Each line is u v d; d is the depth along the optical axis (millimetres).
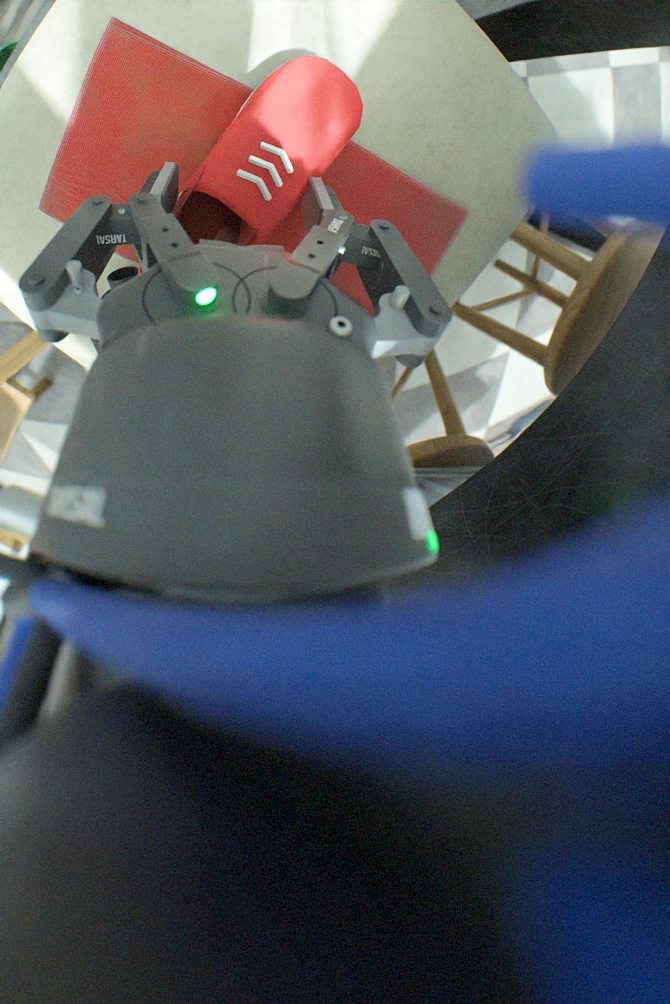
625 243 251
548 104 682
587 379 64
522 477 59
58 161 217
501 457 72
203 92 211
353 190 221
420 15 208
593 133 694
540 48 239
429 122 218
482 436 861
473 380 805
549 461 56
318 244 112
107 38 206
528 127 220
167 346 52
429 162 222
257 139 172
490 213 229
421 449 299
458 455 289
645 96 677
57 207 222
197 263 94
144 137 216
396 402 806
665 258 58
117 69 209
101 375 52
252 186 165
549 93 678
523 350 380
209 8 206
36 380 788
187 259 96
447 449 289
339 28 209
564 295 466
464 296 754
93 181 219
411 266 110
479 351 786
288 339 53
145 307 86
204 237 205
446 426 391
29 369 782
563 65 667
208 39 209
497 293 757
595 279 260
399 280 106
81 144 215
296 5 207
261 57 211
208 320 57
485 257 238
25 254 231
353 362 54
